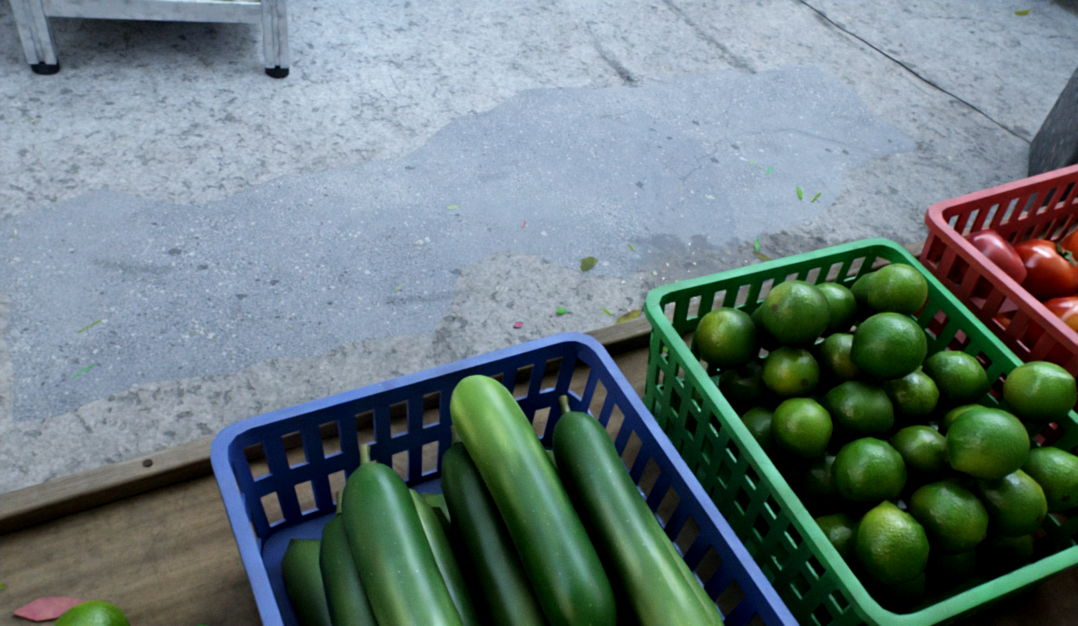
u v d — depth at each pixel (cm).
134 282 126.6
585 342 61.5
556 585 46.0
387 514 46.6
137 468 59.2
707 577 62.2
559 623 45.6
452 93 170.8
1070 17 234.7
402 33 182.3
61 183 137.9
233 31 173.0
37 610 54.1
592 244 147.2
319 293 130.5
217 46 168.8
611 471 50.8
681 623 45.6
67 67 157.2
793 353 61.9
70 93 152.6
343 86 166.7
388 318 129.4
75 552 56.8
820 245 156.6
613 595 46.6
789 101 187.2
